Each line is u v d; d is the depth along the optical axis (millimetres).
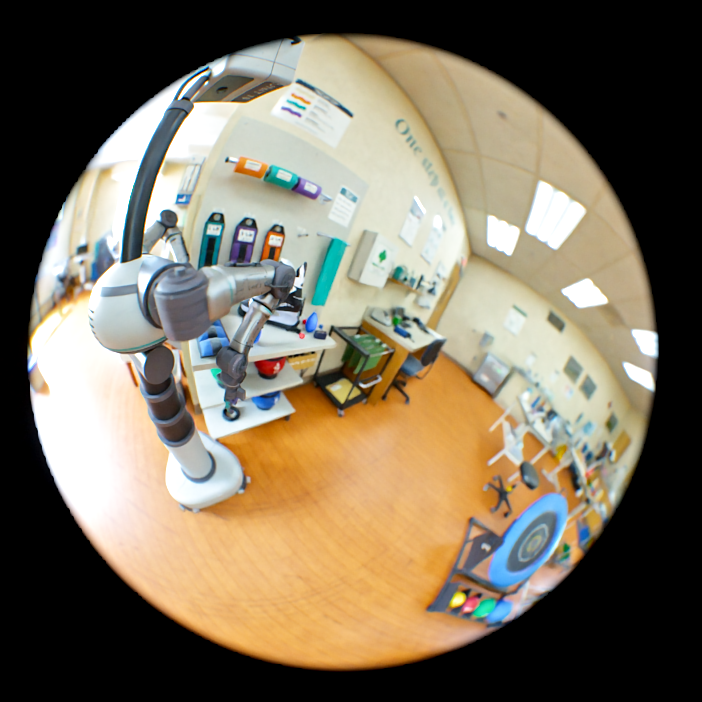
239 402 1103
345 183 763
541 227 882
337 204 837
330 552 571
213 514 519
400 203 1138
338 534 682
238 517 578
